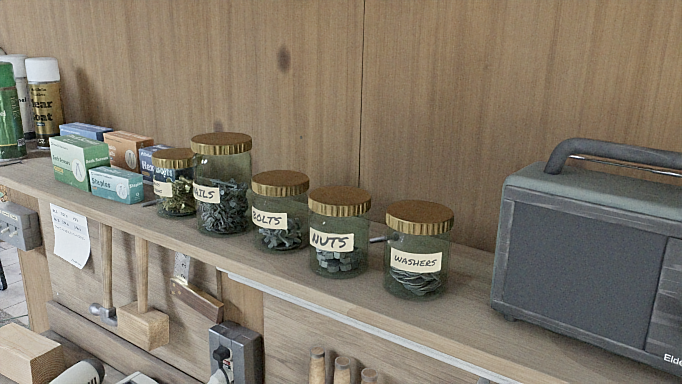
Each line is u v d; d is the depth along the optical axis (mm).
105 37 1200
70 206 936
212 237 799
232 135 810
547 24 684
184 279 1169
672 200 493
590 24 657
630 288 501
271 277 693
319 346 1004
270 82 963
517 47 711
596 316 527
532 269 557
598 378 508
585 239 517
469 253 764
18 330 1476
